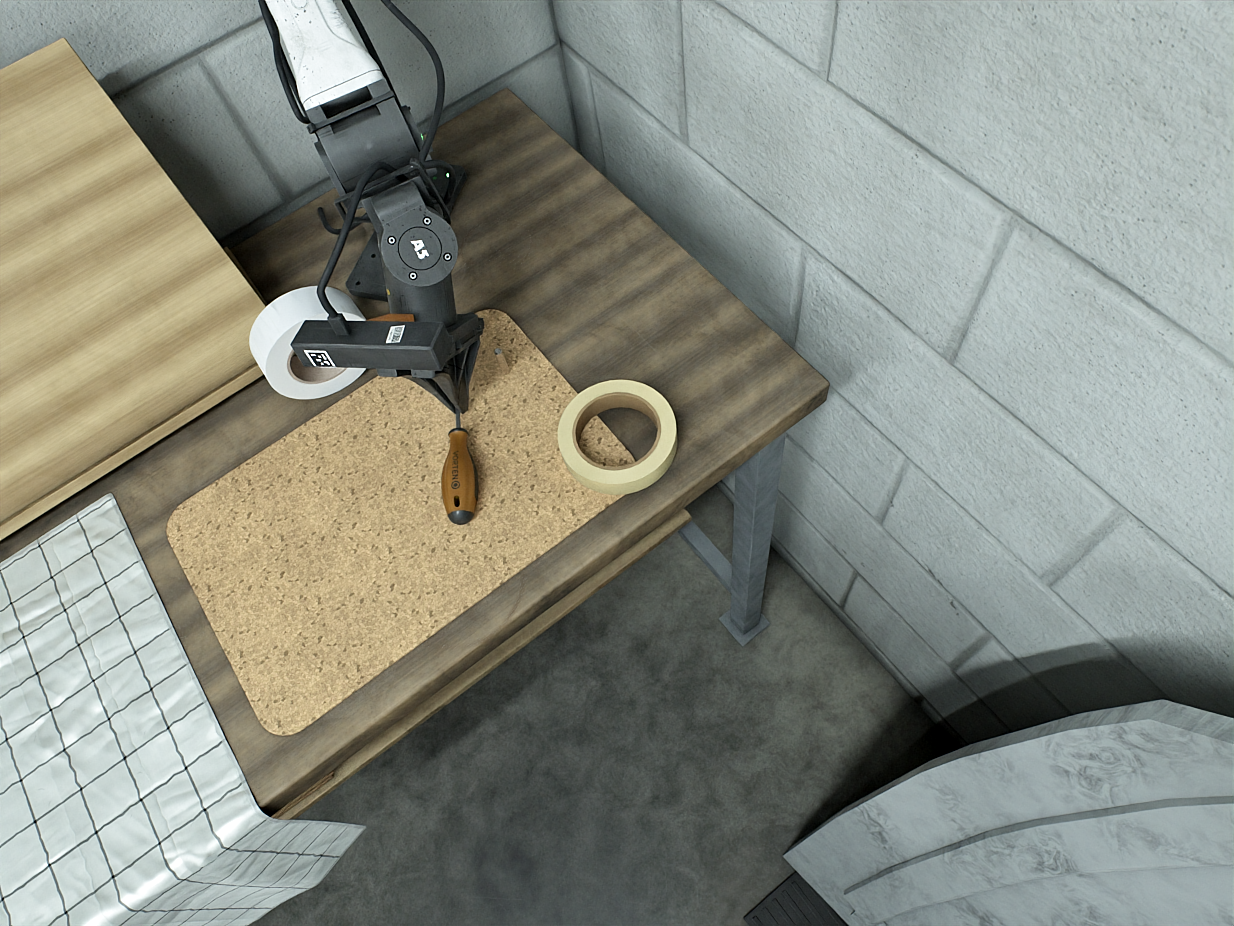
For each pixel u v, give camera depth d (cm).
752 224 95.5
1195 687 78.3
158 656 74.6
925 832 101.8
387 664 71.8
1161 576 72.9
